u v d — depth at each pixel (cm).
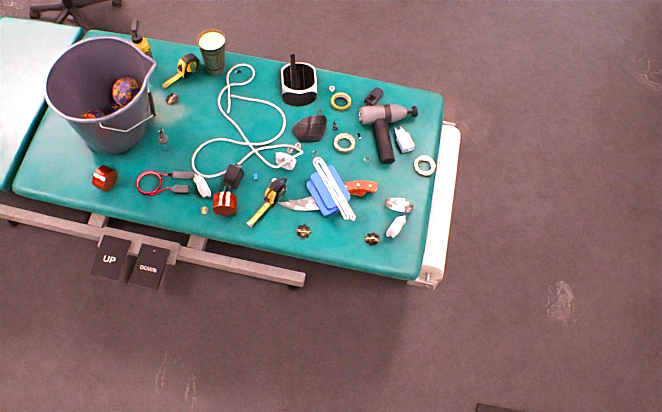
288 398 216.3
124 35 213.4
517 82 283.4
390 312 232.2
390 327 229.7
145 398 213.1
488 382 222.3
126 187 187.0
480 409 216.8
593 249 248.0
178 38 283.8
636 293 240.4
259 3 295.7
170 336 223.5
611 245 249.3
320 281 236.1
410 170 195.0
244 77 207.2
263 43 284.8
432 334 229.3
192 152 193.4
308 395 217.2
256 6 294.8
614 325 234.1
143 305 227.9
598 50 296.2
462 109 274.6
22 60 206.3
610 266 245.1
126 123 175.1
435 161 197.8
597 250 247.9
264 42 285.1
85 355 218.3
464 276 240.0
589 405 219.8
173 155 192.6
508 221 251.5
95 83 190.7
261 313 229.4
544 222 252.2
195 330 225.1
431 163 195.2
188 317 227.0
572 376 224.5
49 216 230.5
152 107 187.3
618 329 233.4
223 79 206.4
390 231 180.6
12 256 232.9
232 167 184.2
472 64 286.3
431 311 233.2
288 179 191.0
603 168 265.6
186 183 188.6
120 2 287.8
